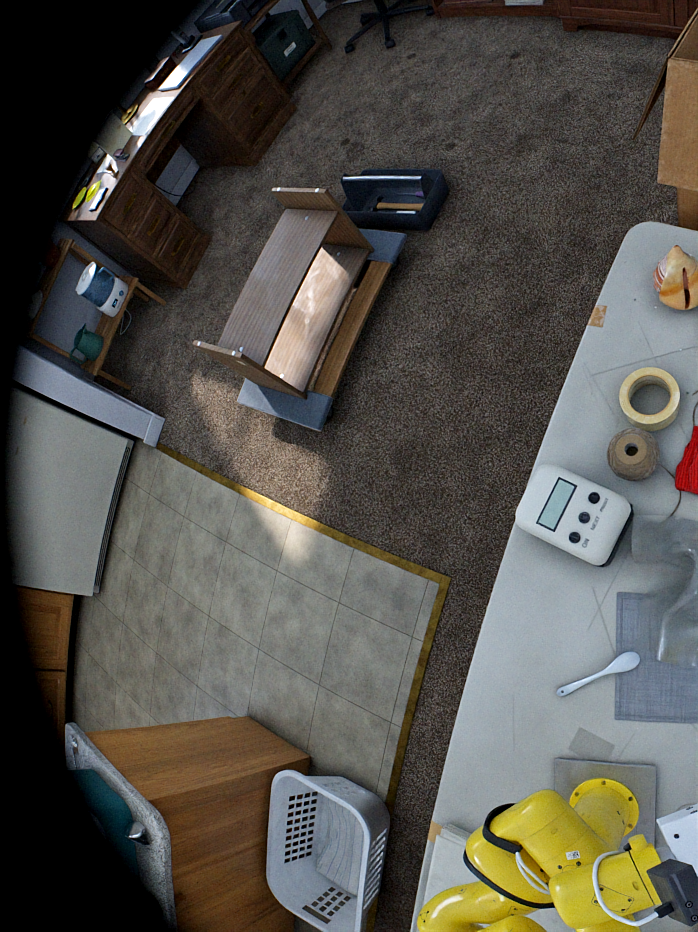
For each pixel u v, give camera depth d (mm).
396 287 2053
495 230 2099
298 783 1534
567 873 587
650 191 2133
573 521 1019
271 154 2249
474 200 2129
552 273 2056
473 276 2062
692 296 1172
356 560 1848
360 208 2110
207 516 1873
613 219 2107
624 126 2207
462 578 1842
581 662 1080
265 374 1567
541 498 1027
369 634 1799
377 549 1854
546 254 2071
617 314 1216
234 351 1427
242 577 1828
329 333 1845
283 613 1805
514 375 1983
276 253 1625
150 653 1749
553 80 2275
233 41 1630
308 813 1583
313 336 1835
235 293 2077
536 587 1107
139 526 1860
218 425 1955
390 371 1985
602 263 2063
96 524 1699
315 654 1779
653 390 1183
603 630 1092
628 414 1123
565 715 1060
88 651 1729
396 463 1918
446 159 2187
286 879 1422
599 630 1092
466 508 1893
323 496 1893
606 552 1032
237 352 1429
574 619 1096
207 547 1848
